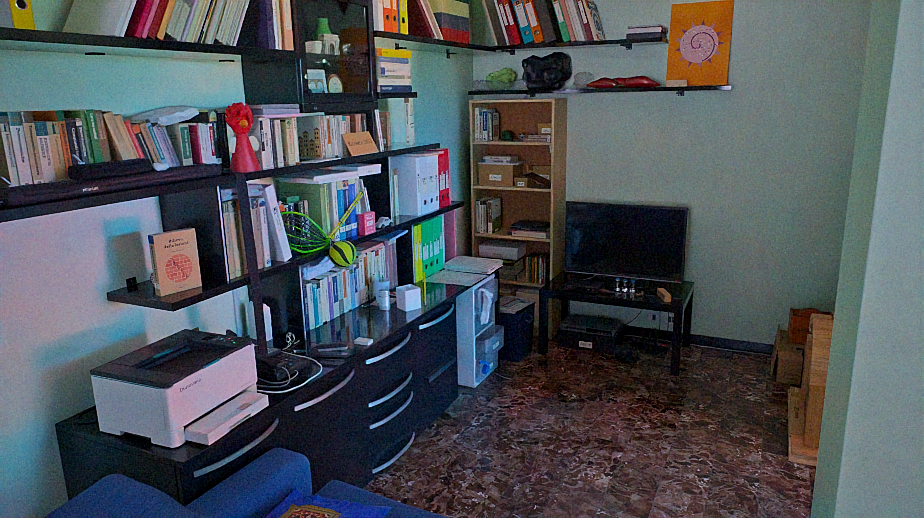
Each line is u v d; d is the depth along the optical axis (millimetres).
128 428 1989
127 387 1948
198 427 1965
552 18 4199
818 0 3727
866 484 812
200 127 2319
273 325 2832
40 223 2025
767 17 3853
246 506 1898
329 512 1916
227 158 2453
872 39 900
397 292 3166
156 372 1965
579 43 4107
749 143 4042
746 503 2732
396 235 3414
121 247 2283
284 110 2533
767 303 4203
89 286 2188
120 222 2272
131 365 2021
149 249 2386
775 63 3887
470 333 3763
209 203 2296
